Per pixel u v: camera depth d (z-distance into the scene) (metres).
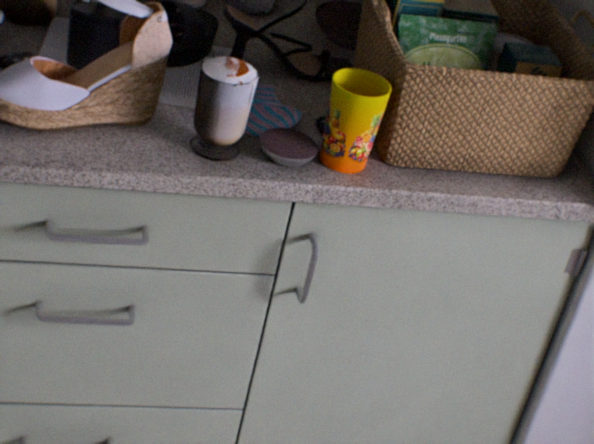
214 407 2.039
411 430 2.142
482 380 2.104
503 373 2.103
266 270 1.903
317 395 2.062
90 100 1.796
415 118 1.842
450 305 2.002
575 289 2.021
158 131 1.845
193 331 1.945
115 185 1.752
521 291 2.010
